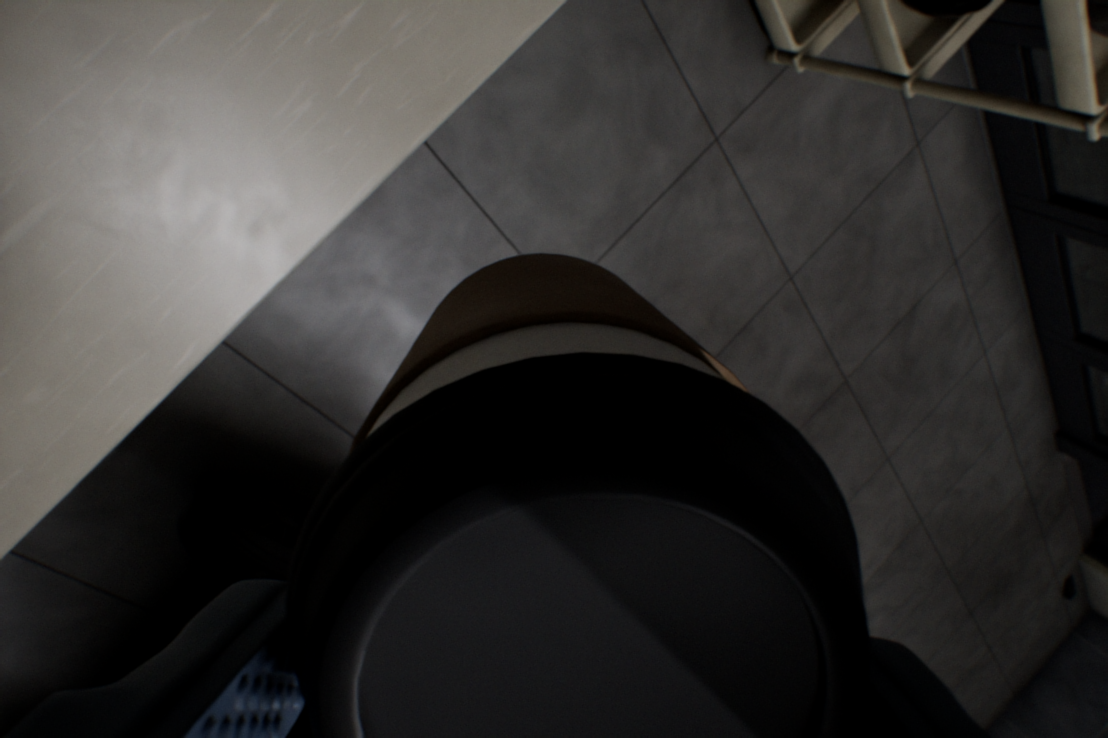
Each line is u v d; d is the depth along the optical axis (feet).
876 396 6.989
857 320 6.399
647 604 0.280
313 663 0.276
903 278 6.479
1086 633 12.394
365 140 1.347
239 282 1.339
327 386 4.280
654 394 0.278
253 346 3.985
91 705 0.245
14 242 1.155
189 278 1.296
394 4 1.282
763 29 4.759
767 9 4.483
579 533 0.270
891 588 8.687
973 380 7.729
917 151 5.920
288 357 4.101
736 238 5.352
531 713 0.292
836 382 6.602
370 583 0.264
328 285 4.051
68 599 4.042
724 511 0.262
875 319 6.516
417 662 0.283
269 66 1.228
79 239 1.195
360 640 0.271
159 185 1.219
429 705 0.289
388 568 0.262
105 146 1.163
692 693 0.292
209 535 3.622
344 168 1.349
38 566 3.897
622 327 0.357
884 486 7.703
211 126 1.221
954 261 6.744
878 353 6.736
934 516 8.498
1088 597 12.235
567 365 0.282
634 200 4.797
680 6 4.412
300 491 4.462
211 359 3.906
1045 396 8.658
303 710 3.060
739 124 4.964
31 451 1.284
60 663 4.163
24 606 3.944
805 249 5.742
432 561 0.270
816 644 0.286
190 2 1.143
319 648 0.273
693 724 0.296
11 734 0.230
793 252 5.691
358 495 0.281
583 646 0.284
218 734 0.259
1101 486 10.595
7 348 1.206
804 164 5.388
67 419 1.291
